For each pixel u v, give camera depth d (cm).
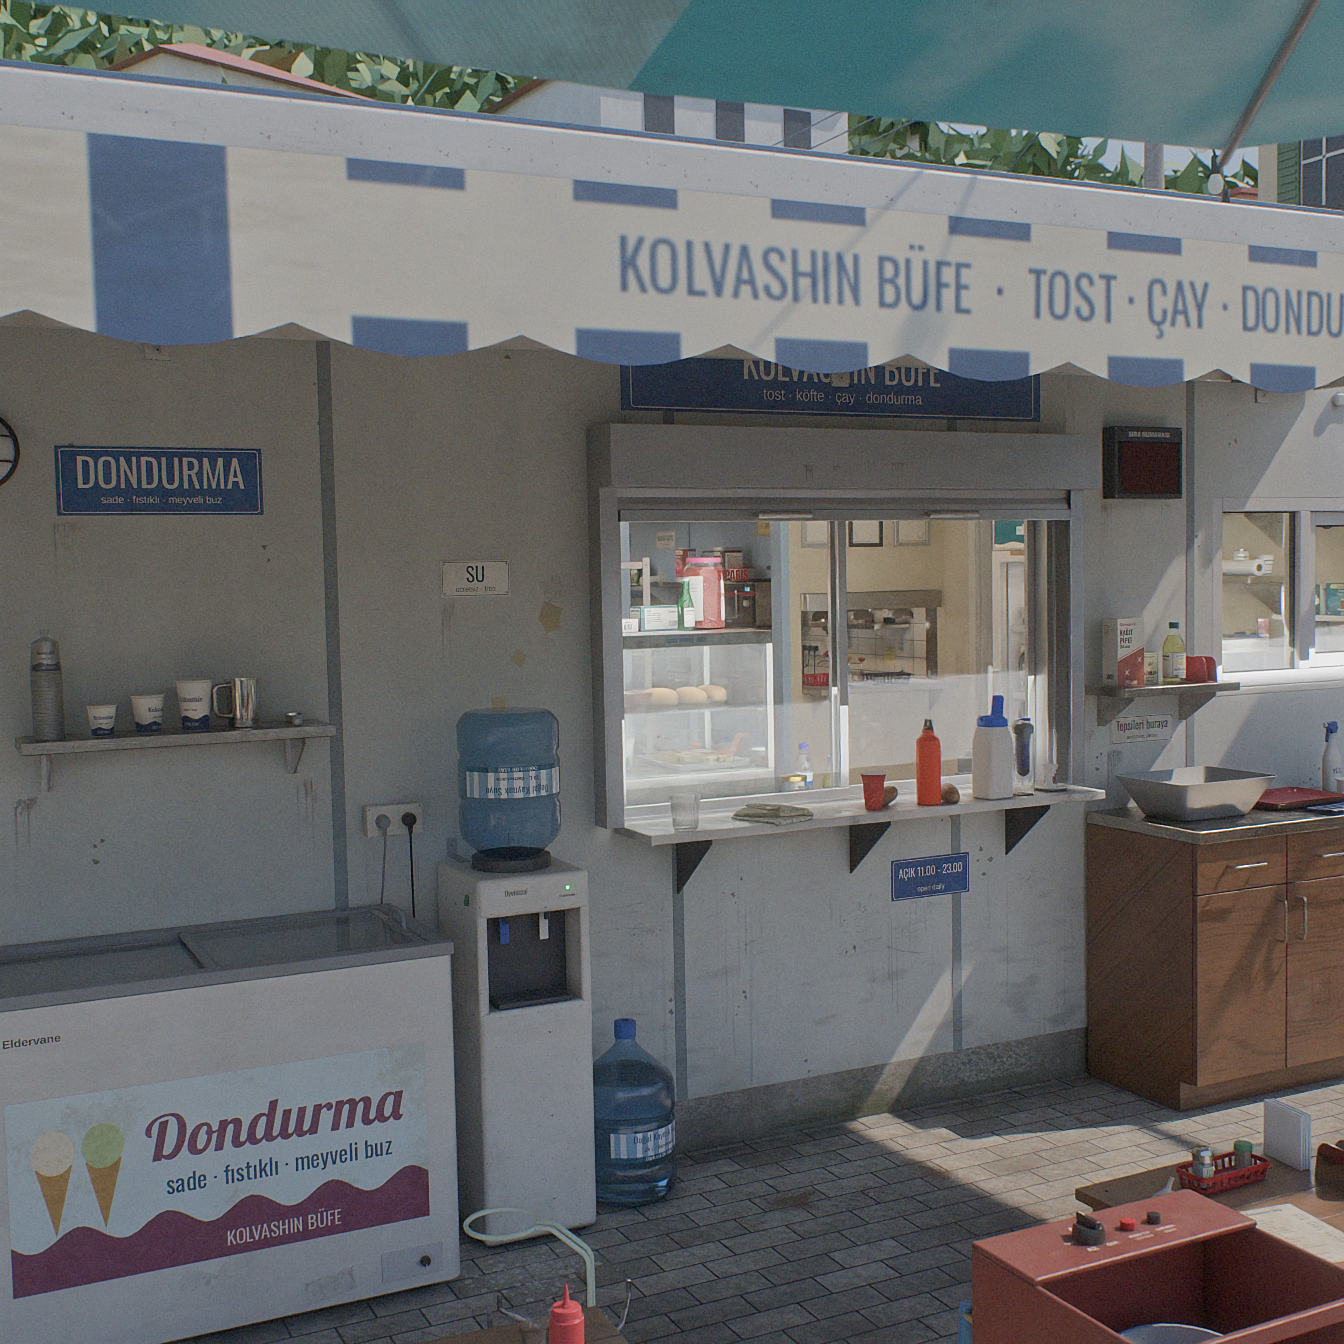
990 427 510.6
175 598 402.3
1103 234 243.3
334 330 192.3
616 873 460.0
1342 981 518.8
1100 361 244.4
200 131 184.7
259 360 408.7
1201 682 535.5
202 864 408.4
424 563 430.4
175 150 183.4
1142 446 530.7
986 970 520.2
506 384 438.3
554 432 445.1
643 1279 389.5
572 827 453.2
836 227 222.5
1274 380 260.0
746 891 479.2
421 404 428.0
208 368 403.2
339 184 191.8
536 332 204.3
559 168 204.3
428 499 430.1
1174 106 147.2
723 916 476.1
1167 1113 499.2
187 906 407.2
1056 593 524.7
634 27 121.0
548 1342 267.0
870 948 499.8
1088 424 528.0
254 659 411.7
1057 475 502.0
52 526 388.8
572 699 451.3
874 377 490.1
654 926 466.2
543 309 204.5
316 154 190.7
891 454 474.4
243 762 411.7
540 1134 410.9
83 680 393.6
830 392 483.5
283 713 415.7
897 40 128.5
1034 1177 449.3
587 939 414.6
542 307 204.4
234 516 407.8
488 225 200.4
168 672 402.4
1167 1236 232.9
